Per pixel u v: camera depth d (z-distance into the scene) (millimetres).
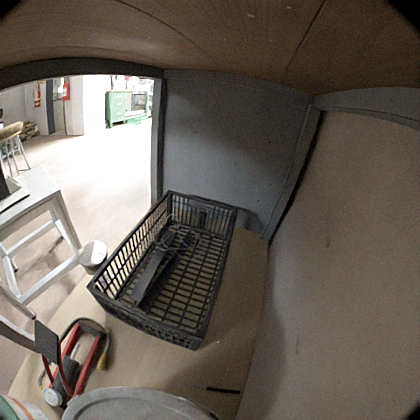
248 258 714
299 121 513
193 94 572
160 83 538
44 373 205
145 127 3433
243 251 742
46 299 548
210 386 324
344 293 215
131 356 359
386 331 95
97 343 345
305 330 279
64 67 187
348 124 300
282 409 172
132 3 65
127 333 411
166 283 568
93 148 2131
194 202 867
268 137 589
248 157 660
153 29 143
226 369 368
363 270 188
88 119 2662
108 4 55
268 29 112
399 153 135
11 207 343
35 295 451
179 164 772
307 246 434
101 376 284
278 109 516
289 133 552
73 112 2511
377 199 190
